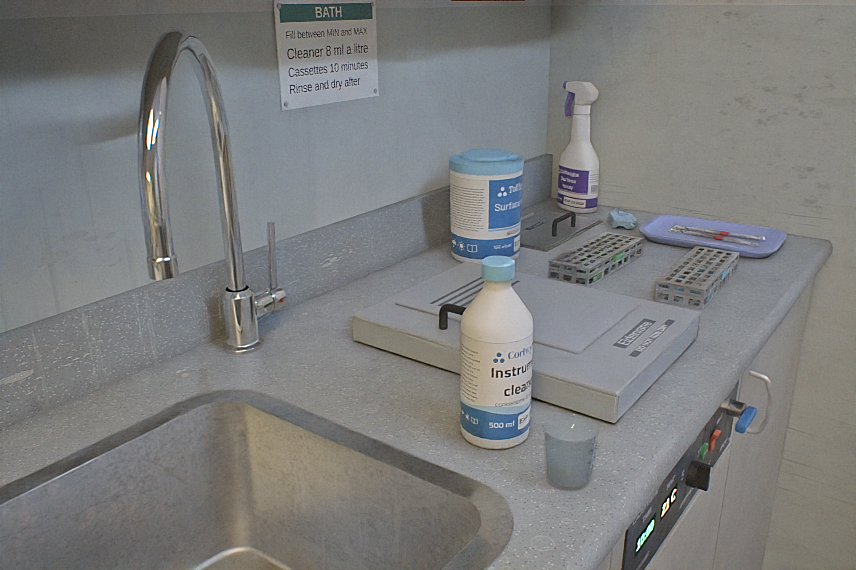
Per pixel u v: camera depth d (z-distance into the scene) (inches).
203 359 38.02
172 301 37.60
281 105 41.70
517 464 29.02
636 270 49.74
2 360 31.22
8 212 31.01
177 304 37.88
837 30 51.49
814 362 58.85
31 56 30.51
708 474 35.54
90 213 33.98
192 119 37.37
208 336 39.89
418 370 36.60
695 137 59.49
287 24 40.85
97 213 34.26
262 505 34.63
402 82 49.84
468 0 53.71
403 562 29.68
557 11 63.38
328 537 32.20
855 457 58.97
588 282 46.73
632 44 60.38
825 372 58.55
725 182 59.09
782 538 64.63
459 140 56.49
